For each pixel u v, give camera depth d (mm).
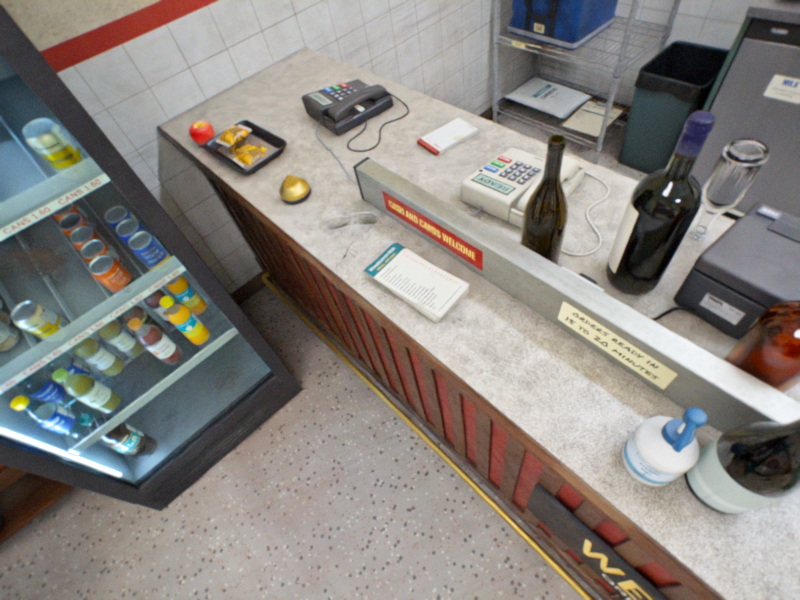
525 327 831
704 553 588
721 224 906
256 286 2239
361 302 951
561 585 1352
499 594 1361
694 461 571
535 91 2655
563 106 2527
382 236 1031
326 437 1746
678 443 502
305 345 2022
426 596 1386
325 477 1653
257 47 1611
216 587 1489
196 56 1490
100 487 1359
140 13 1328
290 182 1127
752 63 1599
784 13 1445
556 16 2095
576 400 734
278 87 1554
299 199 1140
